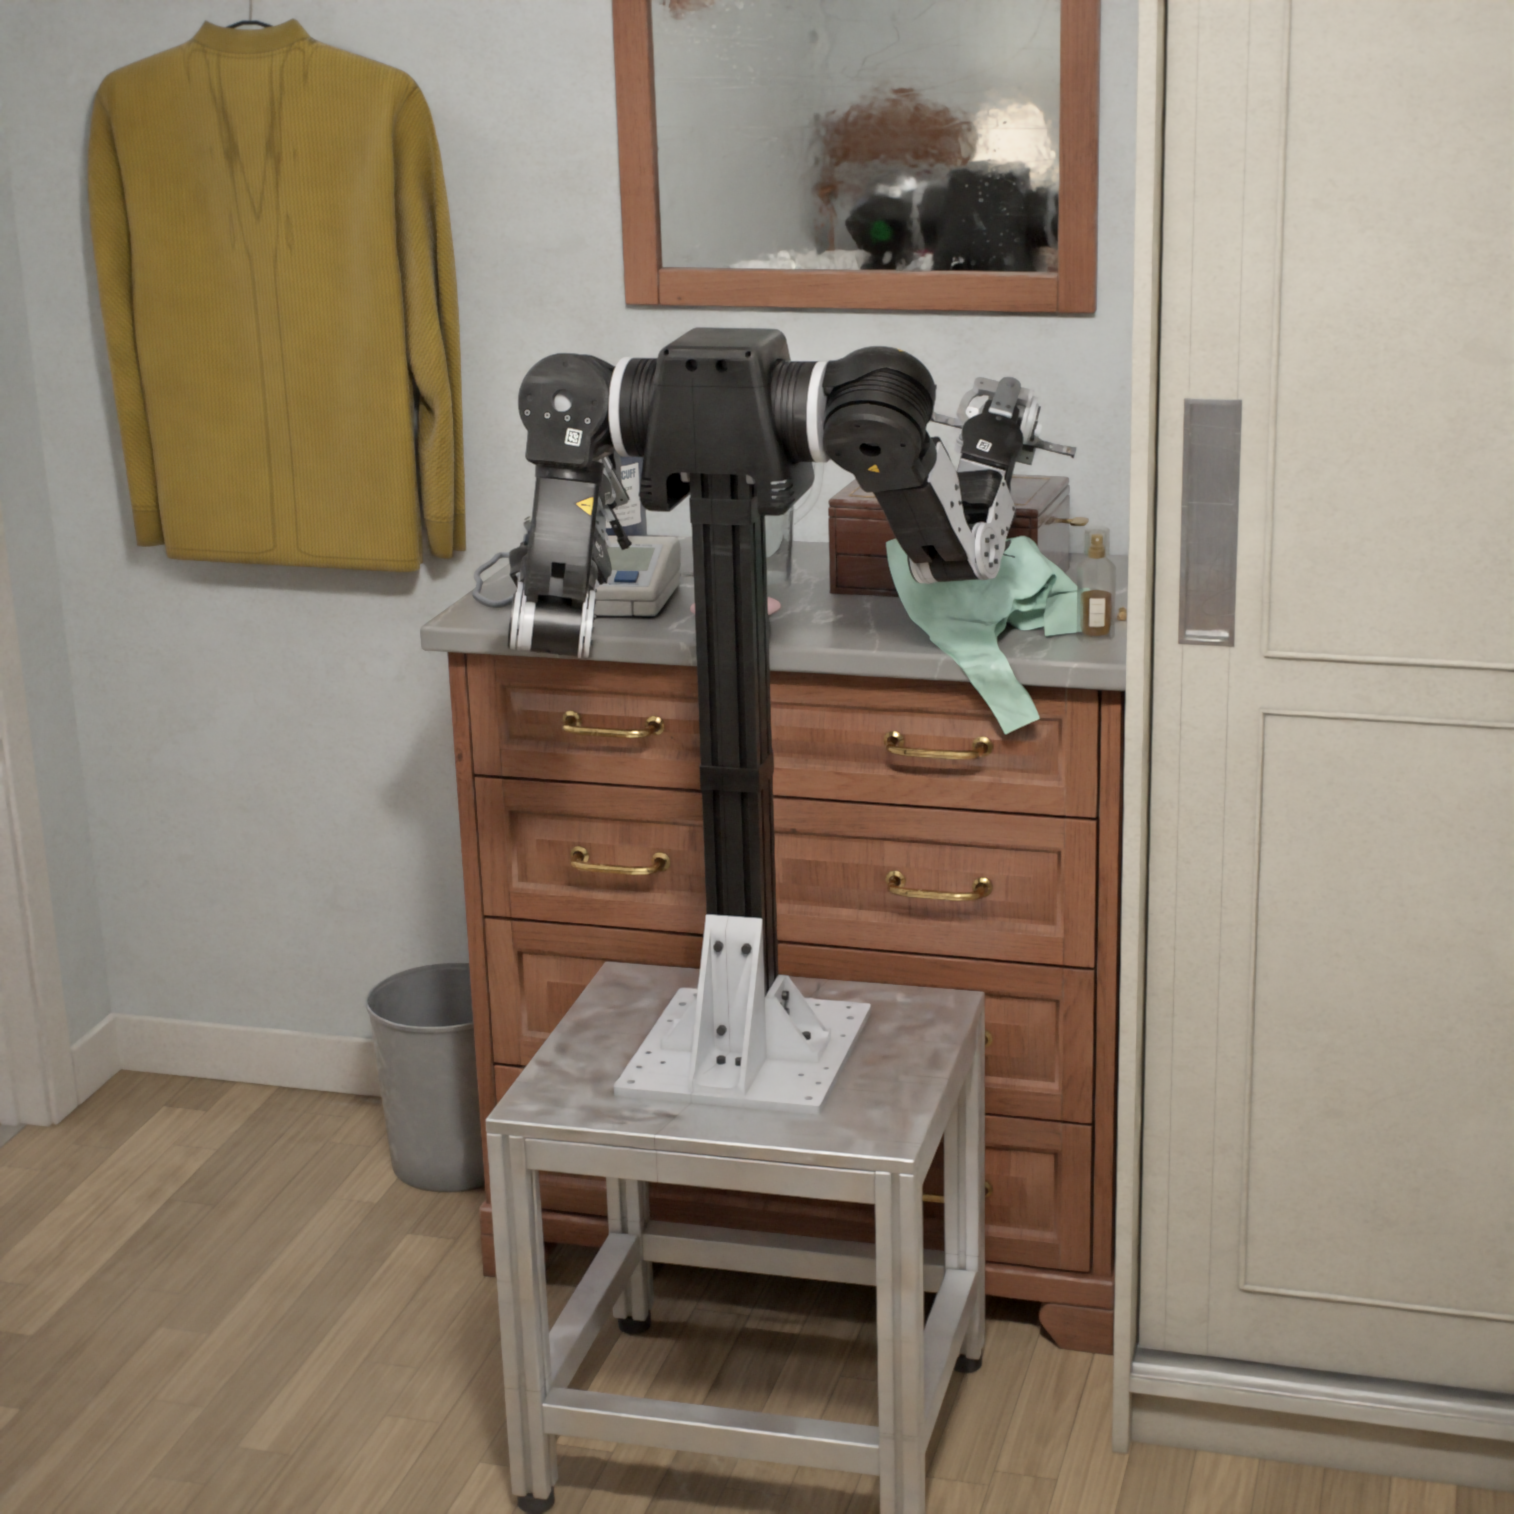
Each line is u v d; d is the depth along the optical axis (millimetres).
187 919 3769
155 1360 3125
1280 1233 2801
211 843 3715
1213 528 2587
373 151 3218
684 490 2632
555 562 2602
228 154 3274
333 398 3349
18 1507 2854
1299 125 2425
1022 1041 2984
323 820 3652
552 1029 3160
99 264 3369
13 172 3457
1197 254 2489
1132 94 3030
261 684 3608
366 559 3403
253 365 3368
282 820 3670
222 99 3251
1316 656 2580
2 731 3517
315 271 3297
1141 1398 2887
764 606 2641
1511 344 2437
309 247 3287
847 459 2519
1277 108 2426
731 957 2716
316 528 3412
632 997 2934
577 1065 2775
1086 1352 3082
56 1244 3394
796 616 2981
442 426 3311
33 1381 3090
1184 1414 2879
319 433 3370
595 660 2974
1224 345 2510
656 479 2541
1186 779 2663
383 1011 3543
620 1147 2637
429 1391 3045
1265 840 2661
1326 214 2445
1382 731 2591
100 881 3789
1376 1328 2806
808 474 2592
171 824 3723
